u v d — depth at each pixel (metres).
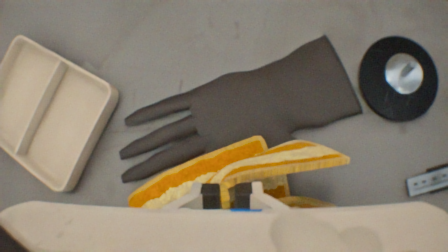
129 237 0.132
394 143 0.303
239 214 0.146
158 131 0.345
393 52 0.302
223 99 0.335
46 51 0.369
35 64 0.396
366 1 0.326
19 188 0.383
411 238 0.119
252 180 0.303
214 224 0.140
